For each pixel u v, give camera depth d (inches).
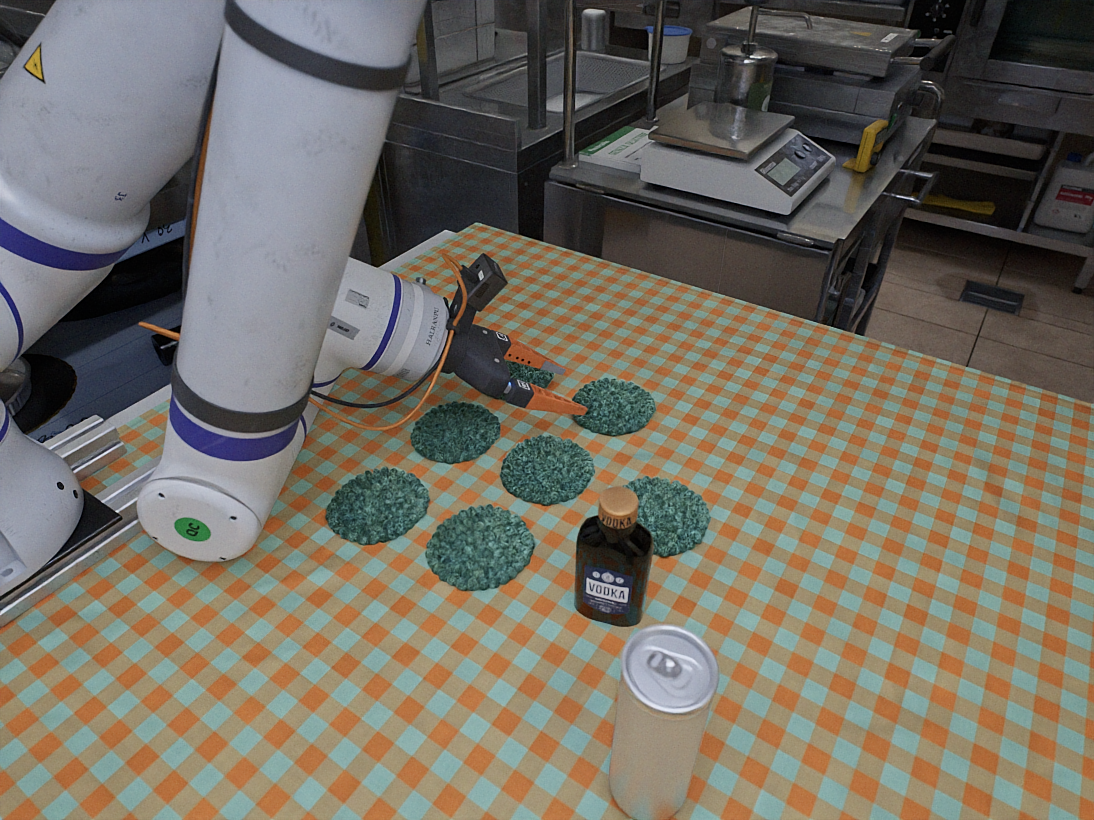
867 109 56.45
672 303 42.48
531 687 23.33
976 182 124.66
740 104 56.71
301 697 23.07
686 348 38.75
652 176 52.00
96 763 21.43
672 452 32.22
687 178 50.55
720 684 23.41
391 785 20.92
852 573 26.92
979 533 28.46
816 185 51.27
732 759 21.50
